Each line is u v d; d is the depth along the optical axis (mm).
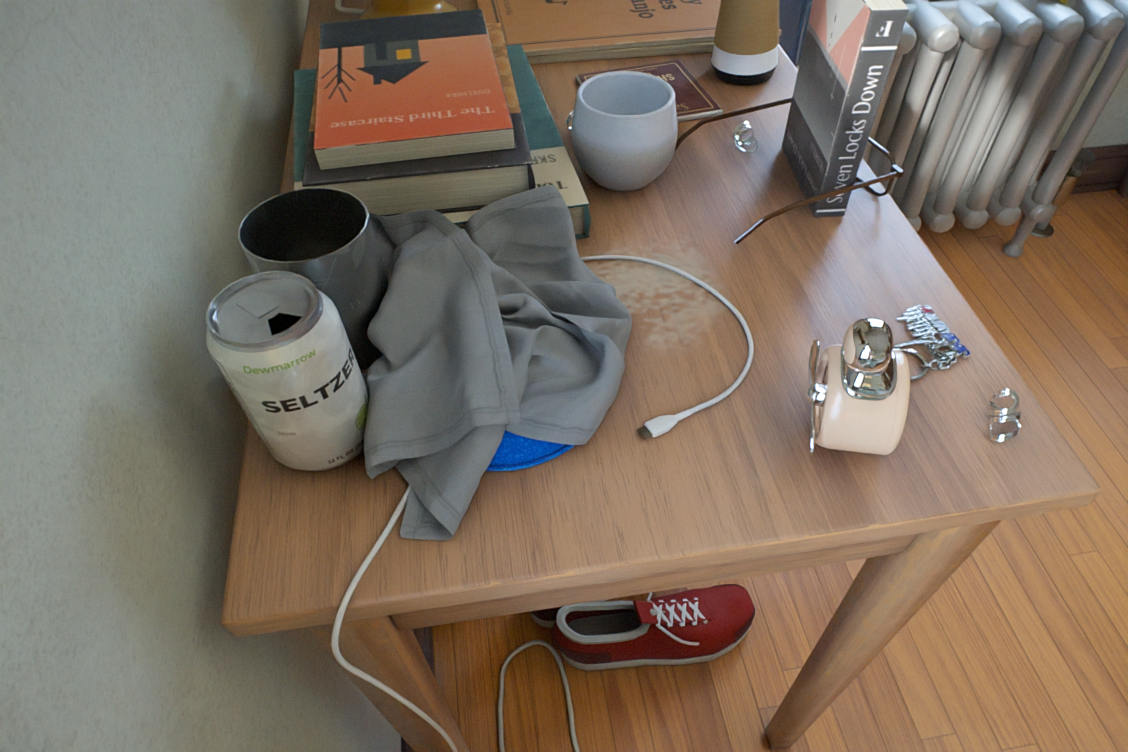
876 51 516
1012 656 1131
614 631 1128
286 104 832
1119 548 1247
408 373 463
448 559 428
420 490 448
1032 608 1180
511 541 436
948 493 455
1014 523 1279
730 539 436
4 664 274
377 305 495
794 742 1030
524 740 1058
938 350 527
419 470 459
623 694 1099
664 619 1066
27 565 295
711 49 814
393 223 546
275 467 469
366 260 467
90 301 370
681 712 1082
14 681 278
